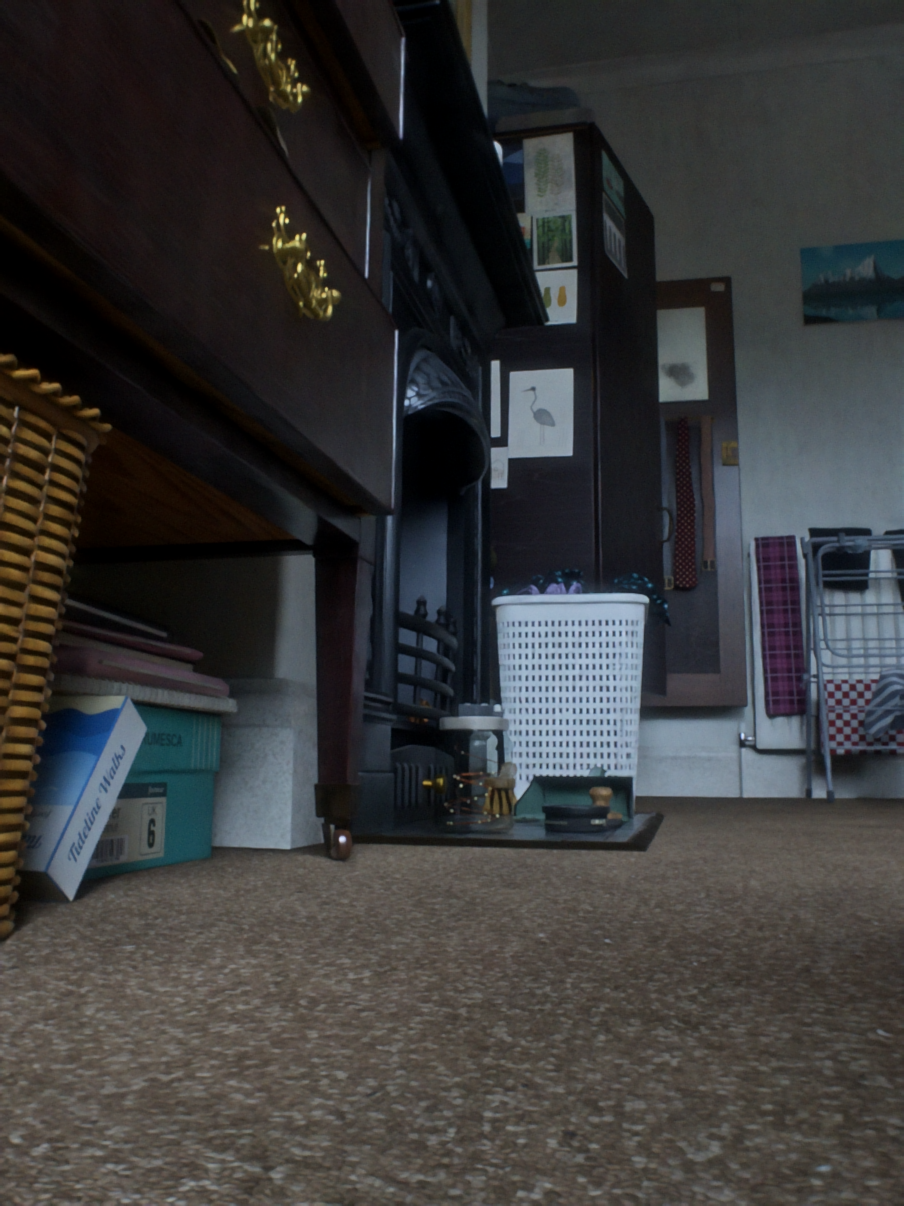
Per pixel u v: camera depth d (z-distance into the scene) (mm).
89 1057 272
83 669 694
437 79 1311
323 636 910
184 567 1090
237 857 897
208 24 562
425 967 407
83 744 623
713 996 358
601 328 2663
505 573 2597
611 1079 259
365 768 1182
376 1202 183
